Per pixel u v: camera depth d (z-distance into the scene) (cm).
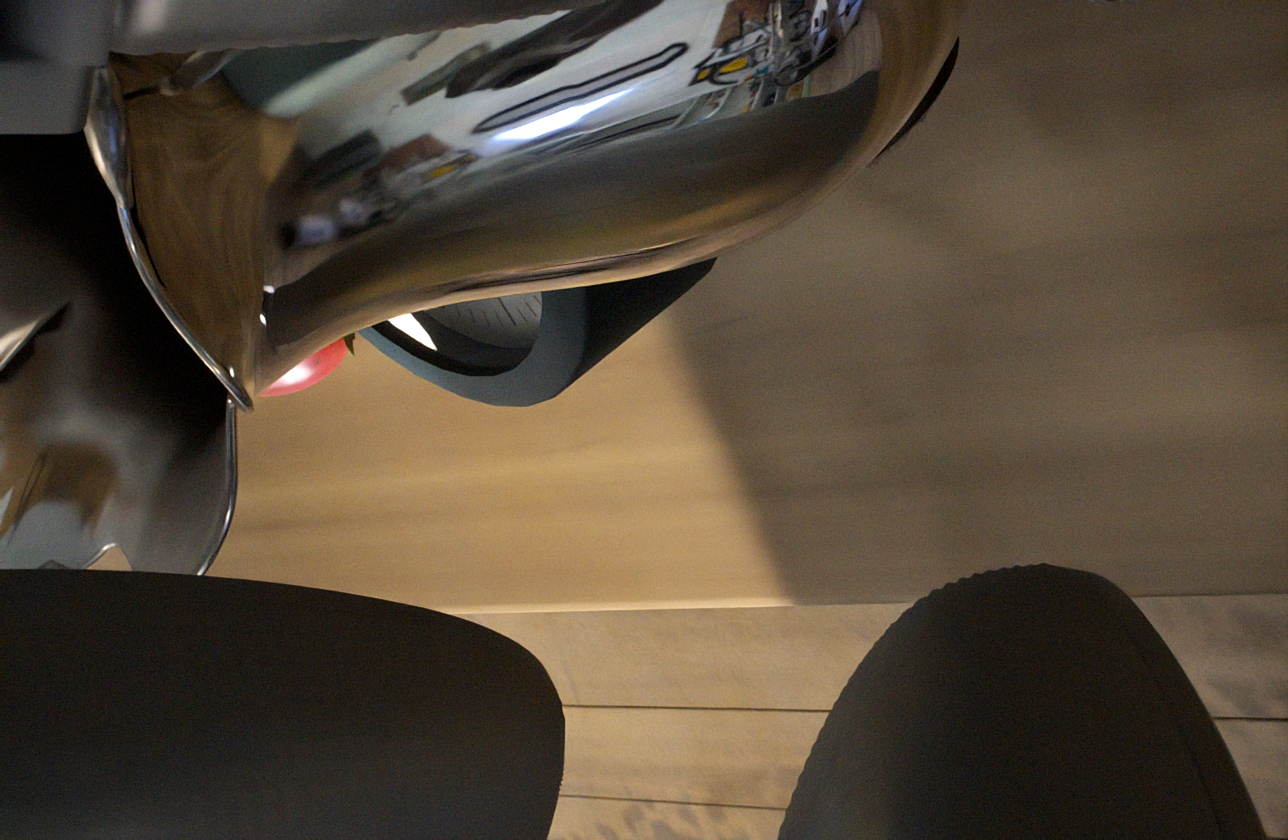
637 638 242.5
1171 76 29.8
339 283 23.1
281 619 15.5
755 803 244.6
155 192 21.5
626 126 23.5
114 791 14.5
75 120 12.1
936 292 34.2
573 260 24.5
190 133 22.0
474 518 44.4
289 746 14.9
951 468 35.8
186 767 14.7
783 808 242.4
